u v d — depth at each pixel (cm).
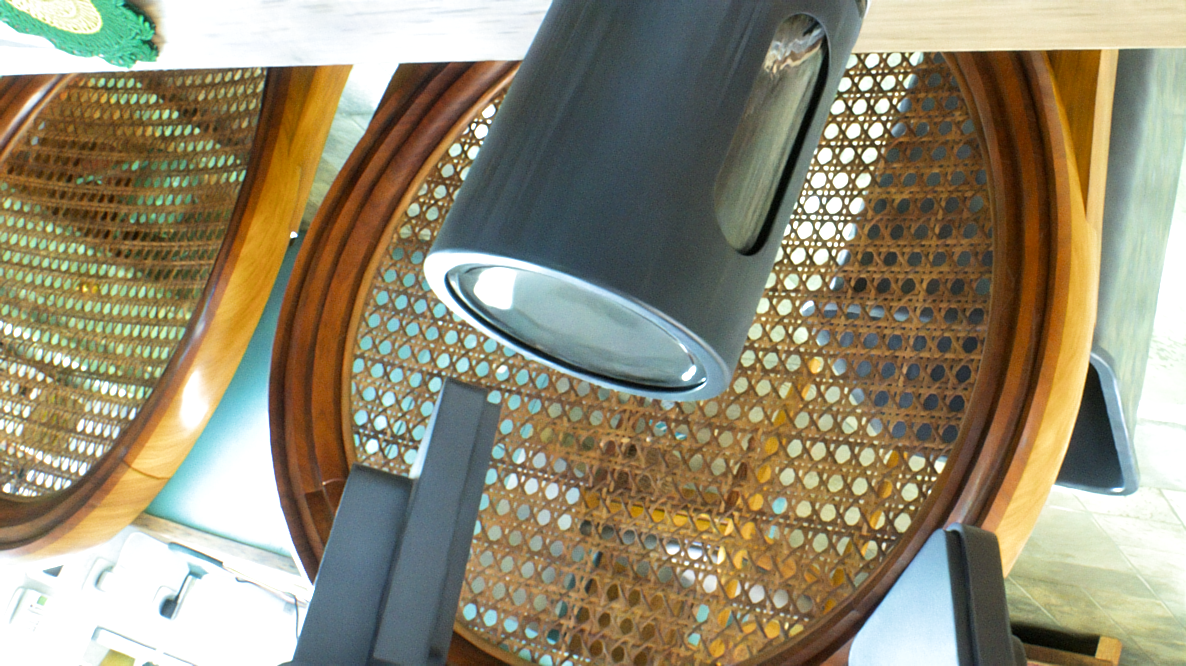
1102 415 154.8
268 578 280.5
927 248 60.8
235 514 277.1
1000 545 51.8
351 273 72.9
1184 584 359.7
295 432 69.2
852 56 185.4
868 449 336.0
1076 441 154.0
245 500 278.1
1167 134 150.2
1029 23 32.0
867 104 66.2
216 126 280.3
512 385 68.4
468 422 15.3
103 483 74.6
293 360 70.8
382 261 73.9
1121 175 129.7
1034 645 446.0
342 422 70.2
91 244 90.3
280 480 68.3
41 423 84.7
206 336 73.3
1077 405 53.7
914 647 17.2
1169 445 275.0
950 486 53.5
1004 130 59.5
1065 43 32.3
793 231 65.2
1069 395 53.2
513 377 68.6
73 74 99.5
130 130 261.9
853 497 57.5
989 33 32.8
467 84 75.5
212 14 44.7
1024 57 60.2
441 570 13.7
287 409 69.8
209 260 80.5
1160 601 381.9
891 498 56.5
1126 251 130.5
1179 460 280.7
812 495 390.8
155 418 73.0
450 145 75.7
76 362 240.1
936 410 57.1
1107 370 121.2
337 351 71.5
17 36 52.0
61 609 277.8
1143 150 134.6
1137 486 146.0
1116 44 31.7
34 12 48.4
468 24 40.1
